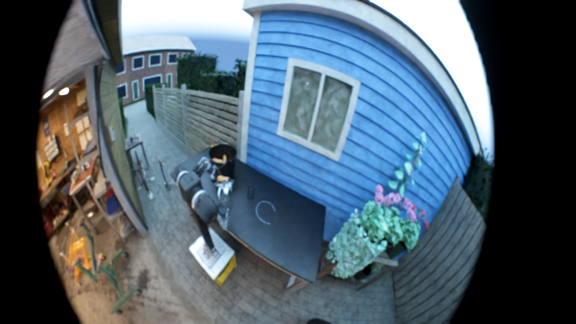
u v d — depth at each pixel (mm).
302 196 1229
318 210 1097
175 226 1327
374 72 625
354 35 600
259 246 766
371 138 828
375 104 713
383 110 680
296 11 757
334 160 1093
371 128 800
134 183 1437
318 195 1296
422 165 487
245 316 735
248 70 1199
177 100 2188
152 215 1266
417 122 460
